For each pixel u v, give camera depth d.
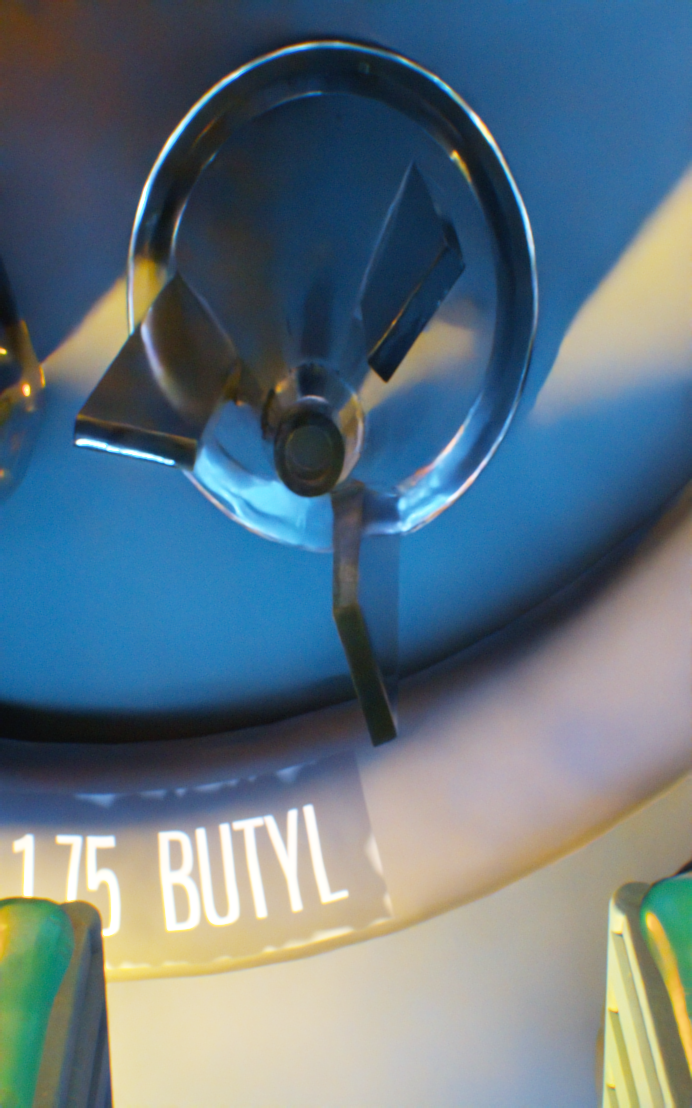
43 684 0.345
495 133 0.331
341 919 0.331
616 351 0.336
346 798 0.327
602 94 0.330
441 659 0.344
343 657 0.344
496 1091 0.356
